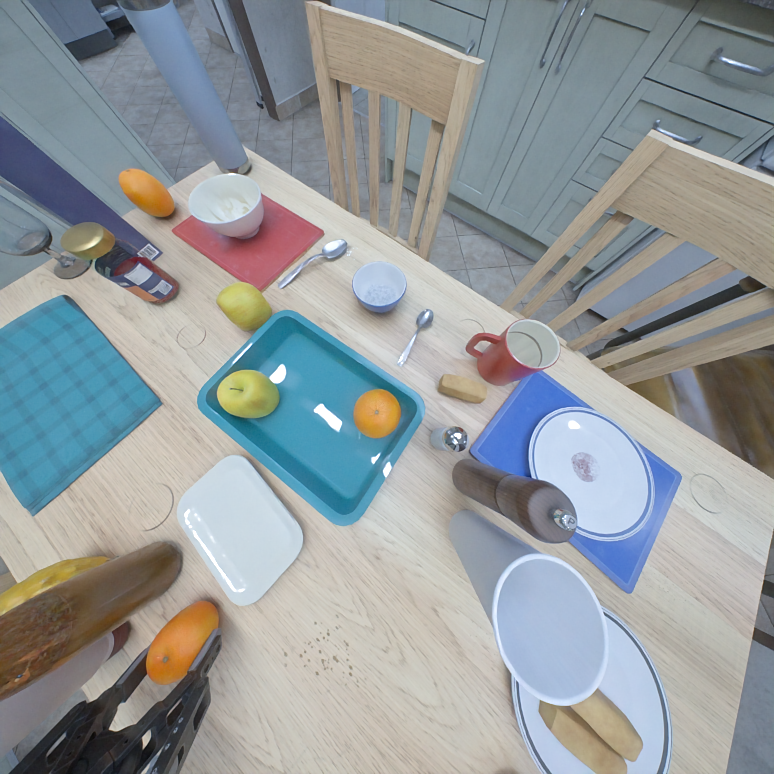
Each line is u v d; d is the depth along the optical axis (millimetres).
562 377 360
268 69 1581
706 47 623
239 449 317
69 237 288
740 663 255
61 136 901
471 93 359
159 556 253
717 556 287
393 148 1380
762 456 486
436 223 559
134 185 387
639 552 282
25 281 399
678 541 292
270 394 300
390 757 228
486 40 849
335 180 625
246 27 1394
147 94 1890
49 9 1803
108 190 1067
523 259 1403
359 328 381
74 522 286
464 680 247
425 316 389
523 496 161
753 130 663
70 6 1855
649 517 294
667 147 281
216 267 416
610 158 876
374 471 299
